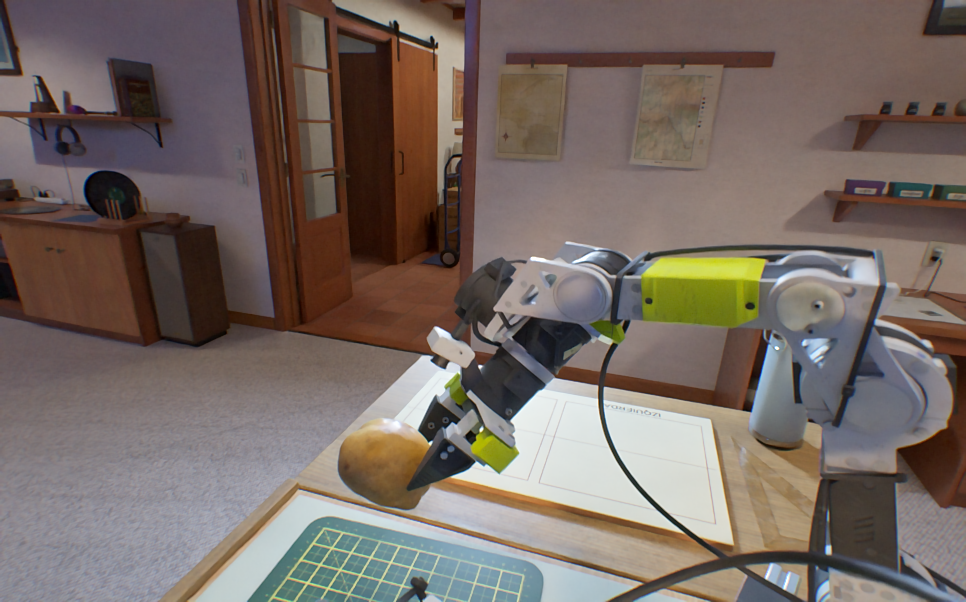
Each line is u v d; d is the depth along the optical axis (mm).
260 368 2806
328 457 772
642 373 2656
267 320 3305
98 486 1881
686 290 354
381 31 4159
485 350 2899
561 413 892
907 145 2008
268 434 2225
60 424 2243
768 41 2035
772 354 804
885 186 2073
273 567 580
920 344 322
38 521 1711
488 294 454
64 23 3046
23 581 1492
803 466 791
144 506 1793
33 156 3487
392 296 4040
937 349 1757
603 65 2222
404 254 5015
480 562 593
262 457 2073
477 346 2907
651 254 424
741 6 2024
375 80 4627
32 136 3428
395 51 4297
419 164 5050
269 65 2823
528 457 771
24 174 3571
